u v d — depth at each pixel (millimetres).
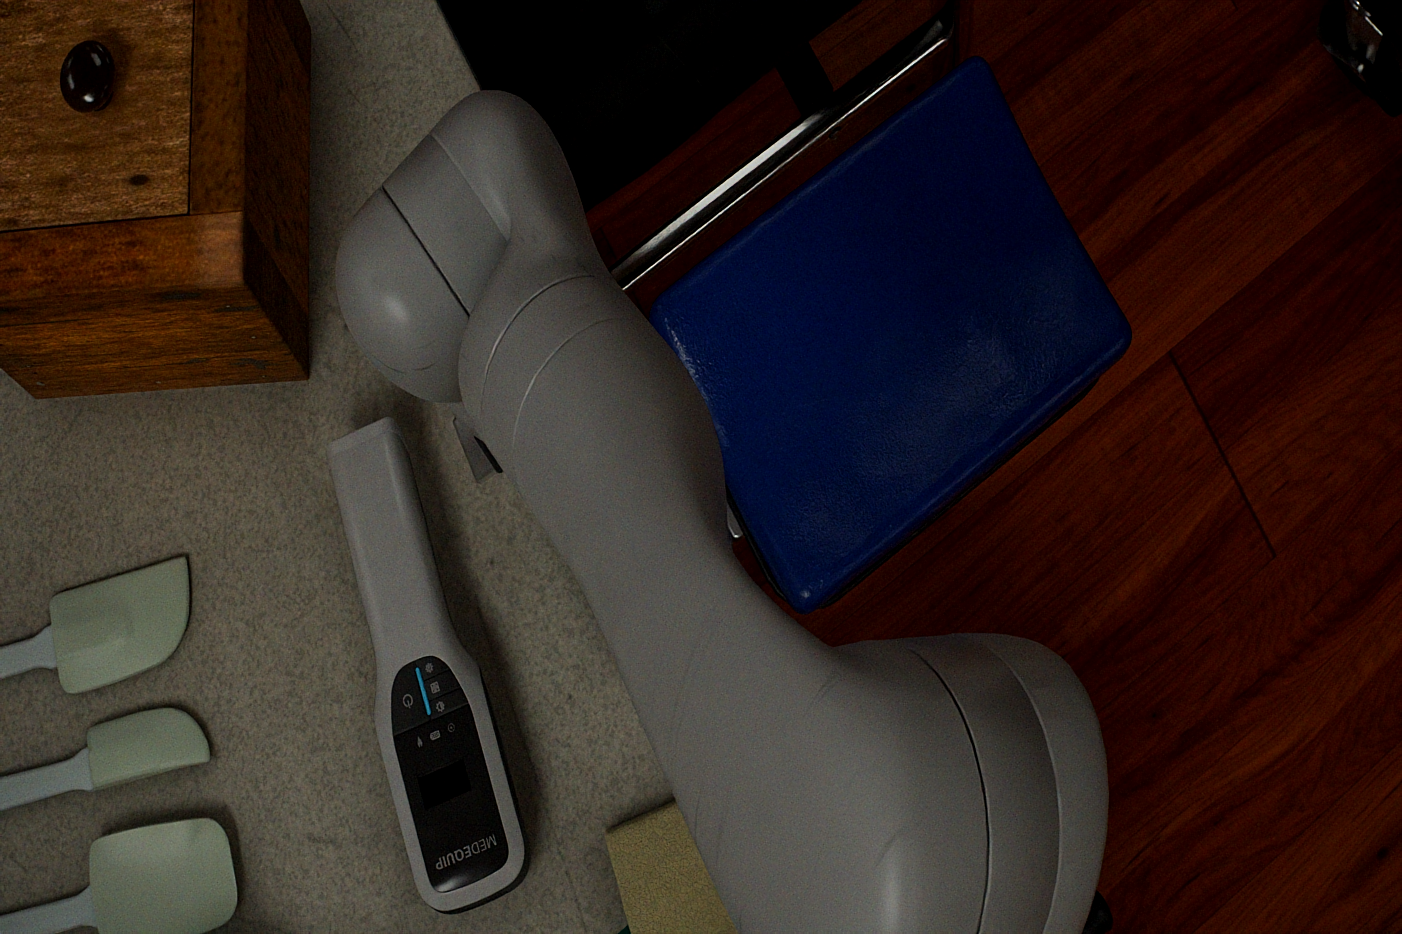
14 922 1139
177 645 1167
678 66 1276
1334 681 1905
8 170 1031
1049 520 1930
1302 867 1879
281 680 1170
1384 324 1959
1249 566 1923
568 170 818
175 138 1033
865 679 579
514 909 1150
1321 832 1884
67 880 1152
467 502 1185
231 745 1164
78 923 1138
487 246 796
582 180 1269
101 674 1163
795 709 583
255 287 1048
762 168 1584
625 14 1481
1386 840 1882
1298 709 1902
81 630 1164
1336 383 1950
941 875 560
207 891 1137
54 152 1033
